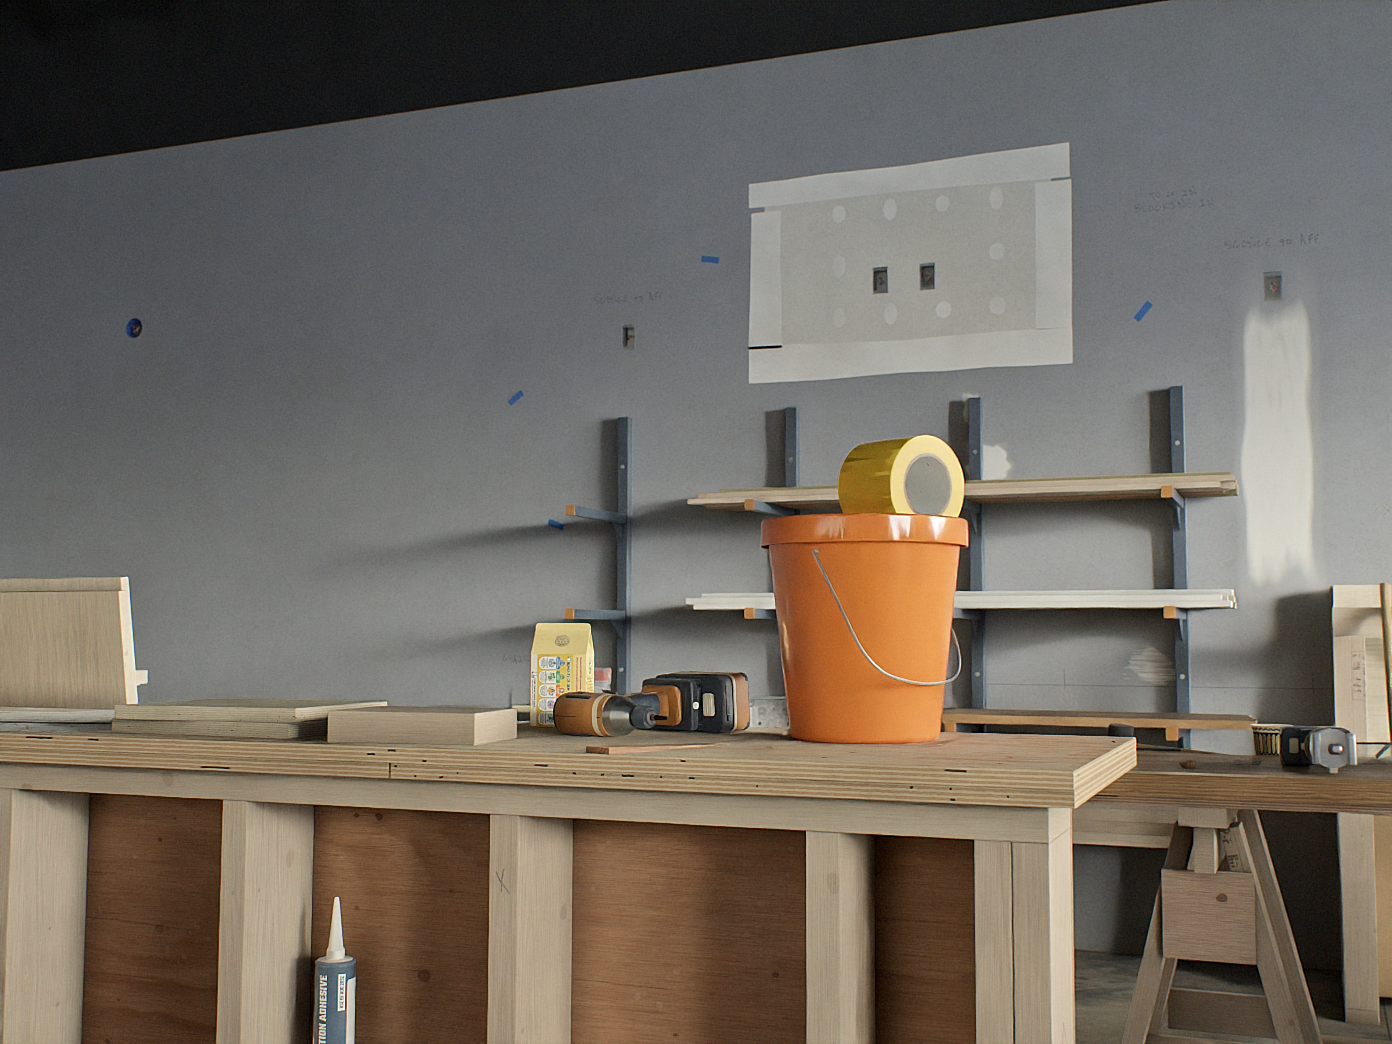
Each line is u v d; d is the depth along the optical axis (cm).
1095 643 536.8
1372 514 506.4
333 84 678.3
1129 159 544.8
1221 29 536.2
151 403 703.7
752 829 177.9
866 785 156.2
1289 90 526.1
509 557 627.3
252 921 188.4
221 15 705.1
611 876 184.1
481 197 645.1
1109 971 497.1
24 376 734.1
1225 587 522.0
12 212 744.9
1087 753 170.9
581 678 217.1
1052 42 558.4
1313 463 514.4
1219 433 526.4
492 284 639.9
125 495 705.4
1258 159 528.3
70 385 722.8
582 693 198.5
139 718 199.8
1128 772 294.0
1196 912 296.0
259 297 684.9
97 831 214.0
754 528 588.0
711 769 162.2
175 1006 206.8
